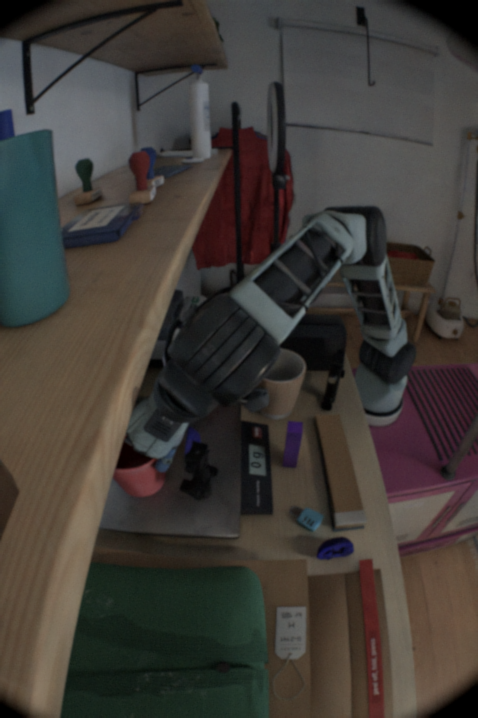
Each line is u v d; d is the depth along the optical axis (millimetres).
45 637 70
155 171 644
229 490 543
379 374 938
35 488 110
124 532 489
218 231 1645
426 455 906
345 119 1822
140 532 486
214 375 309
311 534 512
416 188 2076
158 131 1227
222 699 240
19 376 160
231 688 252
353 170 2066
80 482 113
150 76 1017
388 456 920
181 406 370
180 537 518
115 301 214
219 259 1738
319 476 599
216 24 723
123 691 245
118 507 518
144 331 189
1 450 123
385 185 2101
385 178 2069
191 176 599
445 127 1740
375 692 289
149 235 315
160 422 401
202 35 509
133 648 297
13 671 57
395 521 935
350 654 347
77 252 296
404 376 952
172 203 418
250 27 1477
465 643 833
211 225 1631
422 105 1656
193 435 581
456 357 2240
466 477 824
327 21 1391
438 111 1675
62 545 94
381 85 1625
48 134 151
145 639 303
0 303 181
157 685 250
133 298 215
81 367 164
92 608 335
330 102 1760
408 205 2167
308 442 661
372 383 985
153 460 477
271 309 343
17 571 84
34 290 185
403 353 871
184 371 351
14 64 331
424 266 2043
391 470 882
